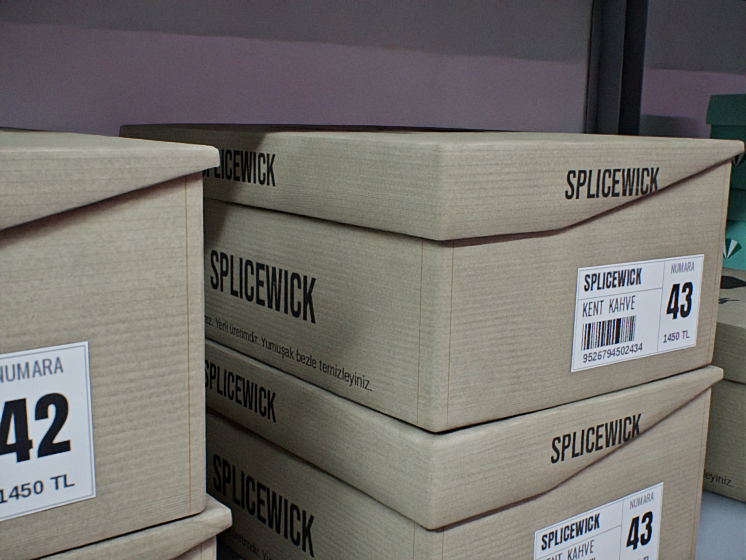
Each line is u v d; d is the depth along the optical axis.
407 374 0.407
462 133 0.524
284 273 0.480
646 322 0.474
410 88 0.834
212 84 0.712
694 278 0.493
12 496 0.275
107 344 0.287
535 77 0.932
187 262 0.299
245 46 0.725
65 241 0.274
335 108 0.787
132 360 0.293
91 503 0.292
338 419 0.446
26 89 0.627
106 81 0.660
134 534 0.304
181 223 0.295
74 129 0.651
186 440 0.309
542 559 0.453
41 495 0.281
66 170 0.266
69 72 0.643
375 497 0.429
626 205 0.450
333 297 0.447
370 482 0.431
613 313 0.456
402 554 0.423
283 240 0.478
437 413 0.397
